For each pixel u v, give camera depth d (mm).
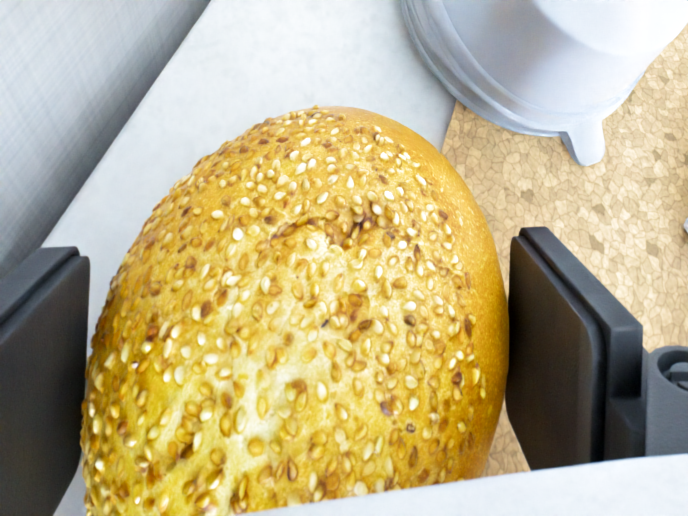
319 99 149
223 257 90
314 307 87
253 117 141
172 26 168
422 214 101
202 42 148
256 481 77
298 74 151
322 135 107
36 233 137
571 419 85
